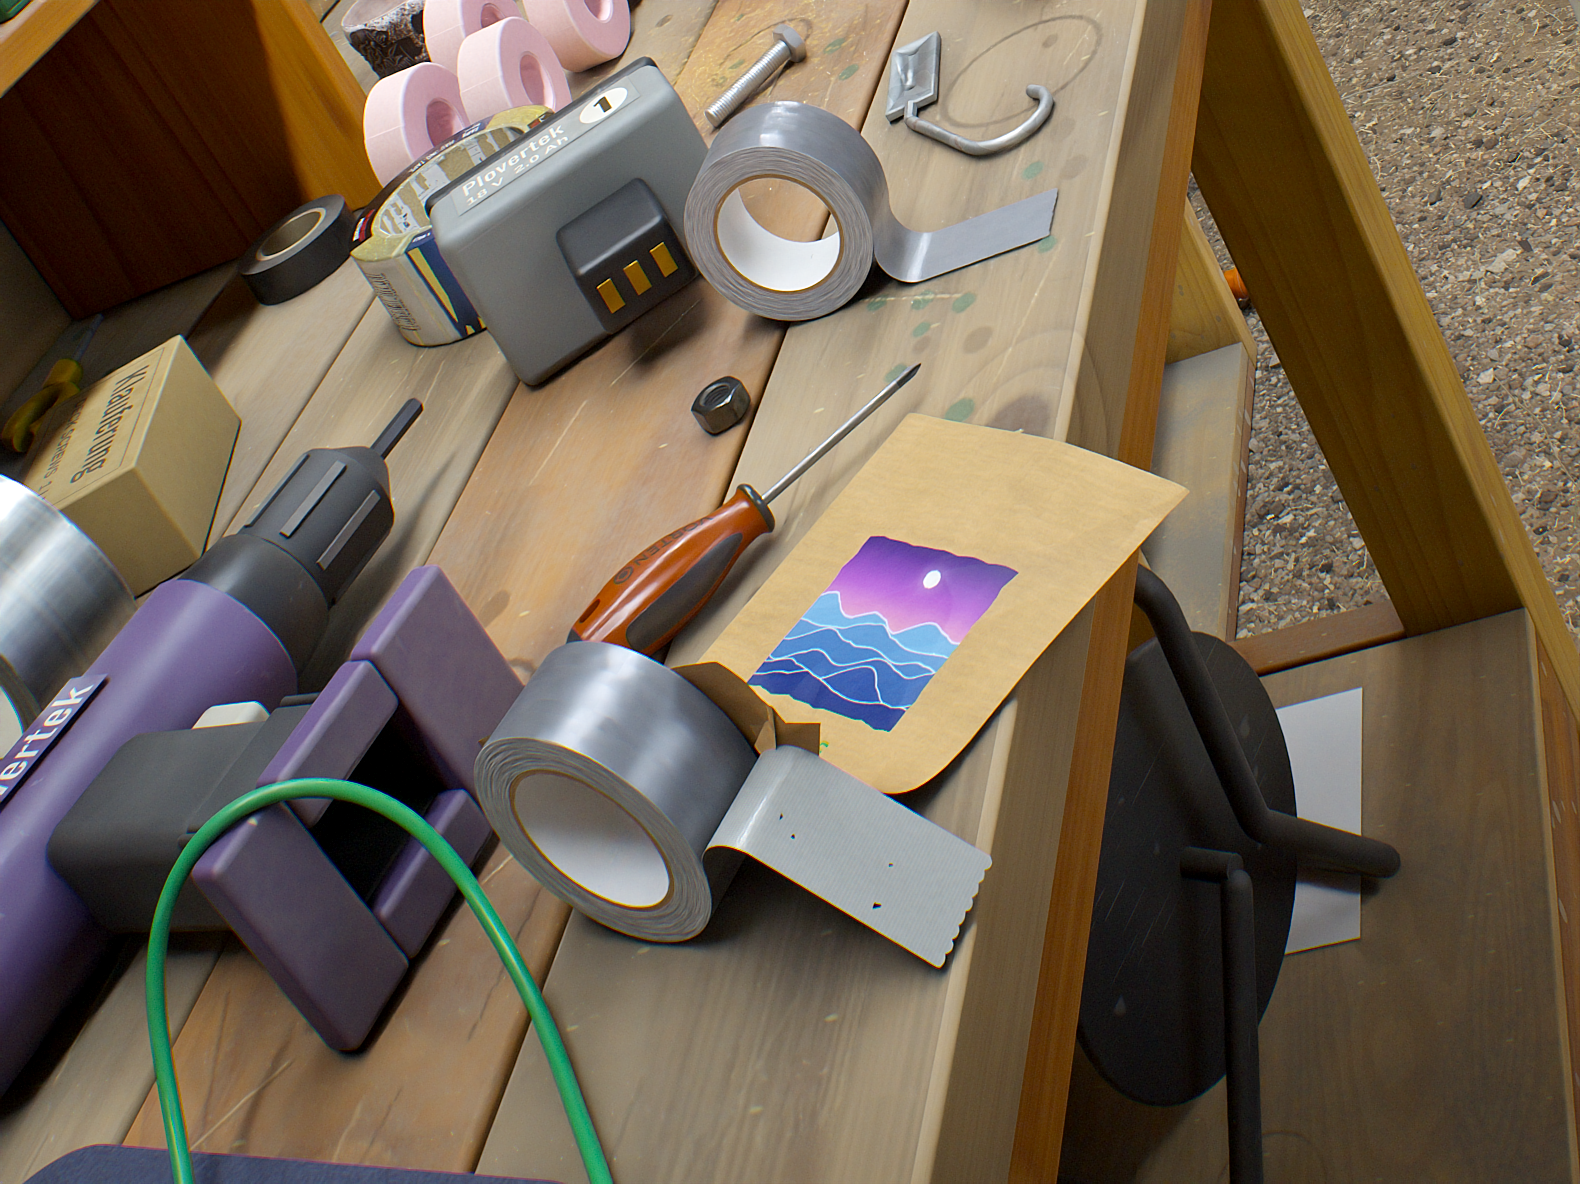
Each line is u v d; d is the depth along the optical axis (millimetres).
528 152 894
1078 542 645
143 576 903
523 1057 574
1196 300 2272
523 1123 554
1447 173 2446
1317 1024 1299
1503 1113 1196
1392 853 1330
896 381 740
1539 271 2220
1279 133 1360
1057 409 707
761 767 558
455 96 1116
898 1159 490
